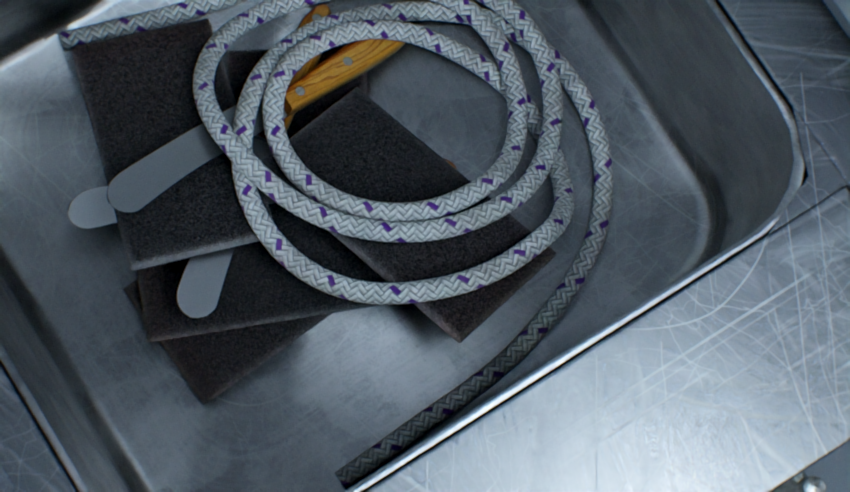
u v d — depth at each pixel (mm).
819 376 841
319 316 1007
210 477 1004
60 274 1025
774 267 851
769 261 851
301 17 1055
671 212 1036
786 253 852
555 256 1030
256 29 1053
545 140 1008
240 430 1010
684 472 832
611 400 838
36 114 1042
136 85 1006
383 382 1016
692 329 844
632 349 842
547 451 833
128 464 999
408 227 955
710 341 844
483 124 1044
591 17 1050
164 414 1011
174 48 1021
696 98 973
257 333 1005
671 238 1033
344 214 954
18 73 1047
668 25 947
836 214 856
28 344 938
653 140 1044
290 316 999
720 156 991
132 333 1019
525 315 1024
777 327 845
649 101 1040
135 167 952
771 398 839
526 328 1013
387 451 997
